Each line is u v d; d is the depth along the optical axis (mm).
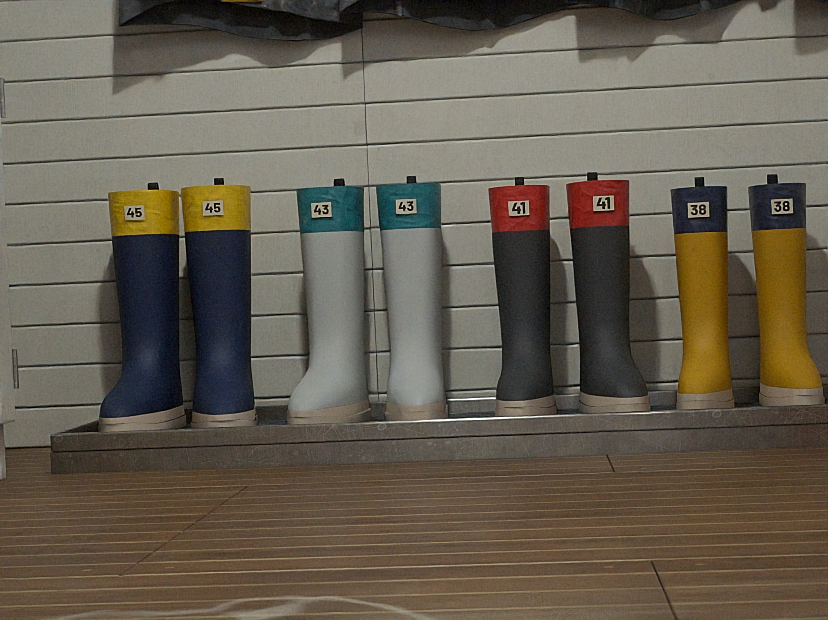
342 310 2524
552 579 1321
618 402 2360
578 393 2681
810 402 2368
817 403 2372
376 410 2706
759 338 2664
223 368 2509
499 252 2540
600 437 2261
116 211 2572
